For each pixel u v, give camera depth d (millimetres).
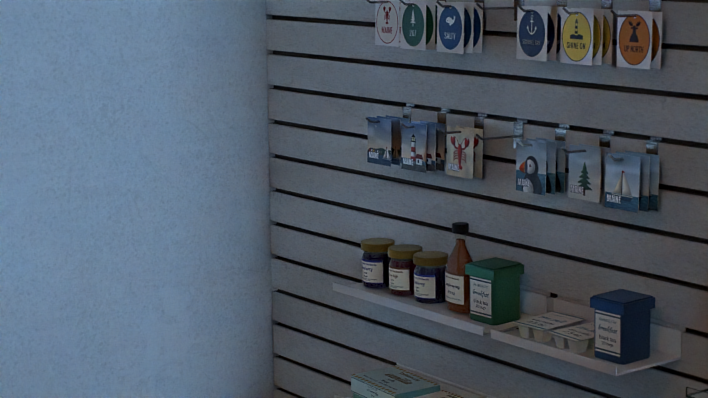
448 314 2913
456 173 2946
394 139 3088
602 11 2600
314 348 3485
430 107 3091
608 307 2567
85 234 3305
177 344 3472
